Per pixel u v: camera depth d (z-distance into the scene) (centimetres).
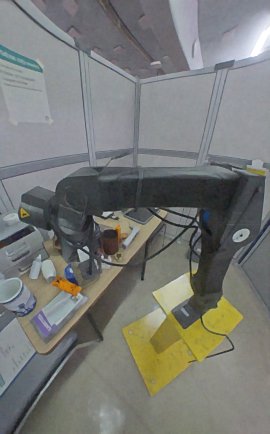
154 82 100.3
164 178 15.7
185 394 59.8
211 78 78.6
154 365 71.2
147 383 64.0
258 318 89.0
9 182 60.5
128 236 64.4
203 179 15.2
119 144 119.0
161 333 62.9
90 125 86.2
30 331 33.1
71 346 52.9
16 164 60.2
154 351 77.6
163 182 16.0
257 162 85.1
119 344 82.4
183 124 105.4
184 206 17.8
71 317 37.1
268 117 71.7
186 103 96.0
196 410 55.1
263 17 255.7
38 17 44.3
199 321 37.4
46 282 46.8
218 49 321.4
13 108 50.1
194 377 65.4
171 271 133.3
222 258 23.3
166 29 199.6
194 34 261.6
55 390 61.3
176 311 39.7
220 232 18.1
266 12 249.5
